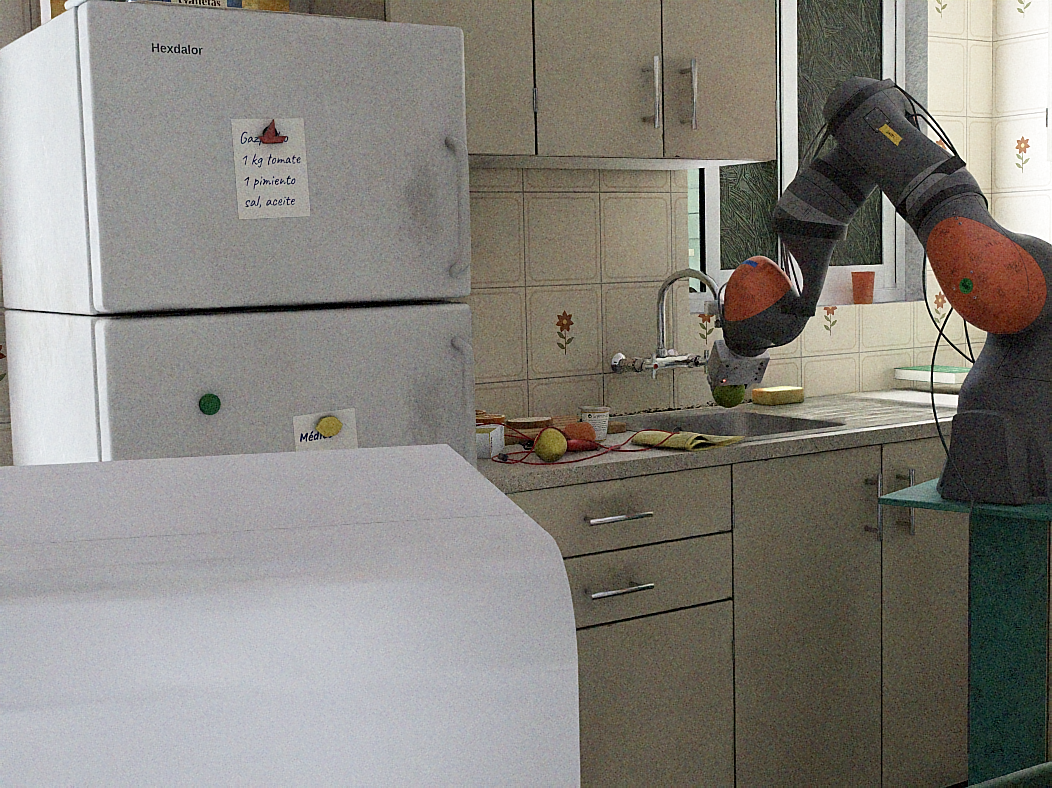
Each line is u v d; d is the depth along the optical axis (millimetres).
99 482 1075
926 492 2471
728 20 2859
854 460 2837
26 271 2239
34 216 2173
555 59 2641
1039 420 2359
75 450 2076
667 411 3265
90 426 2001
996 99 3781
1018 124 3729
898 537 2923
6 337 2385
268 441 2049
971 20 3729
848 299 3660
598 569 2509
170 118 1938
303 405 2075
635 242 3181
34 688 721
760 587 2723
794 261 3559
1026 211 3728
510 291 3011
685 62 2807
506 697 769
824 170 2623
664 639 2602
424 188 2159
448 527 862
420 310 2171
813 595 2801
